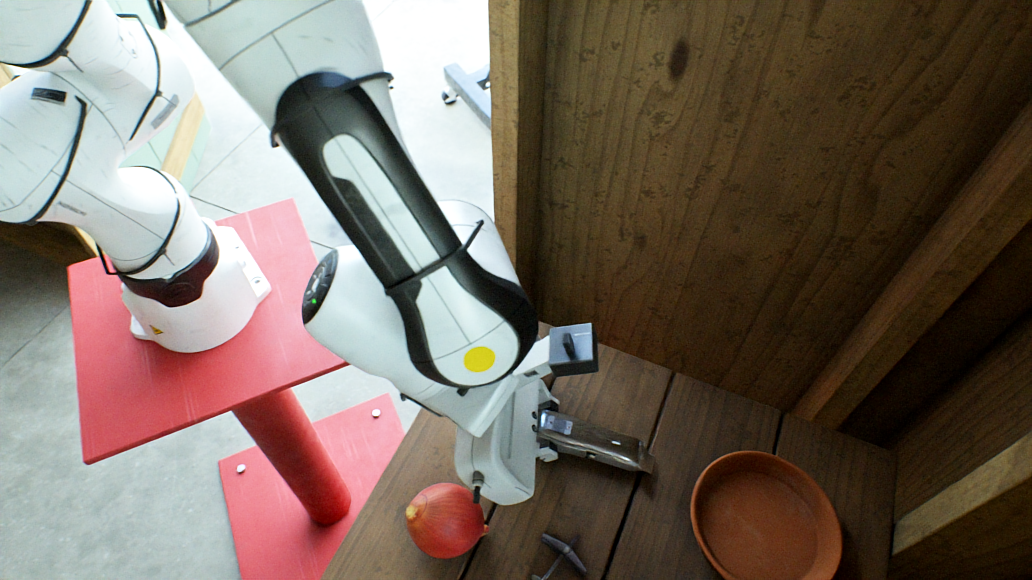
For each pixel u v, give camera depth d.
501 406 0.567
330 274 0.524
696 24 0.701
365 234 0.413
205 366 0.857
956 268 0.686
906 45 0.629
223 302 0.855
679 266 0.991
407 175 0.405
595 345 0.591
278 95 0.385
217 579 1.458
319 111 0.378
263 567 1.462
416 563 0.648
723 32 0.695
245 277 0.882
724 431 0.736
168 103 0.672
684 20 0.703
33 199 0.589
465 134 2.400
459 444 0.629
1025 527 0.530
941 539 0.596
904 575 0.675
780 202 0.826
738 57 0.708
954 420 0.827
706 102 0.765
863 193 0.767
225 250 0.862
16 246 2.056
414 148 2.351
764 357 1.066
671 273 1.010
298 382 0.848
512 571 0.644
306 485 1.327
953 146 0.682
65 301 1.926
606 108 0.831
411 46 2.748
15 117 0.571
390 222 0.413
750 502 0.679
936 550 0.613
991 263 0.721
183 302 0.806
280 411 1.102
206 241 0.805
